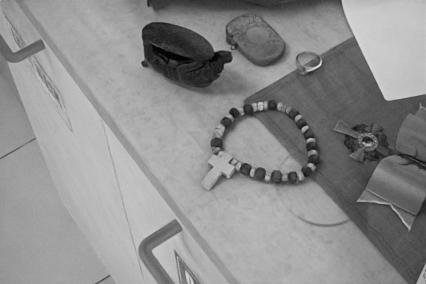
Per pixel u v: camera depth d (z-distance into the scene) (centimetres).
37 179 145.4
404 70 47.9
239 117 45.9
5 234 137.5
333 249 39.9
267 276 39.0
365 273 38.9
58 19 52.0
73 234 137.4
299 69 48.2
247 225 41.0
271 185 42.7
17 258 134.2
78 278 131.5
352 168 43.1
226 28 49.7
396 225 40.6
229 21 51.3
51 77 69.6
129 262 89.2
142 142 44.8
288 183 42.7
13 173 146.4
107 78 48.2
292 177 42.0
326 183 42.5
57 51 51.1
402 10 51.6
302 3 52.4
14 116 155.8
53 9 52.7
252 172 42.5
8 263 133.5
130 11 52.2
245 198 42.2
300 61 48.8
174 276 65.6
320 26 50.8
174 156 44.1
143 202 60.0
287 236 40.5
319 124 45.2
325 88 47.1
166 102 46.8
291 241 40.3
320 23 51.0
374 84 47.2
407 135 43.3
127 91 47.4
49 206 141.4
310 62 48.5
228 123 44.6
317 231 40.7
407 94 46.6
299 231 40.7
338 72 48.0
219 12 51.9
